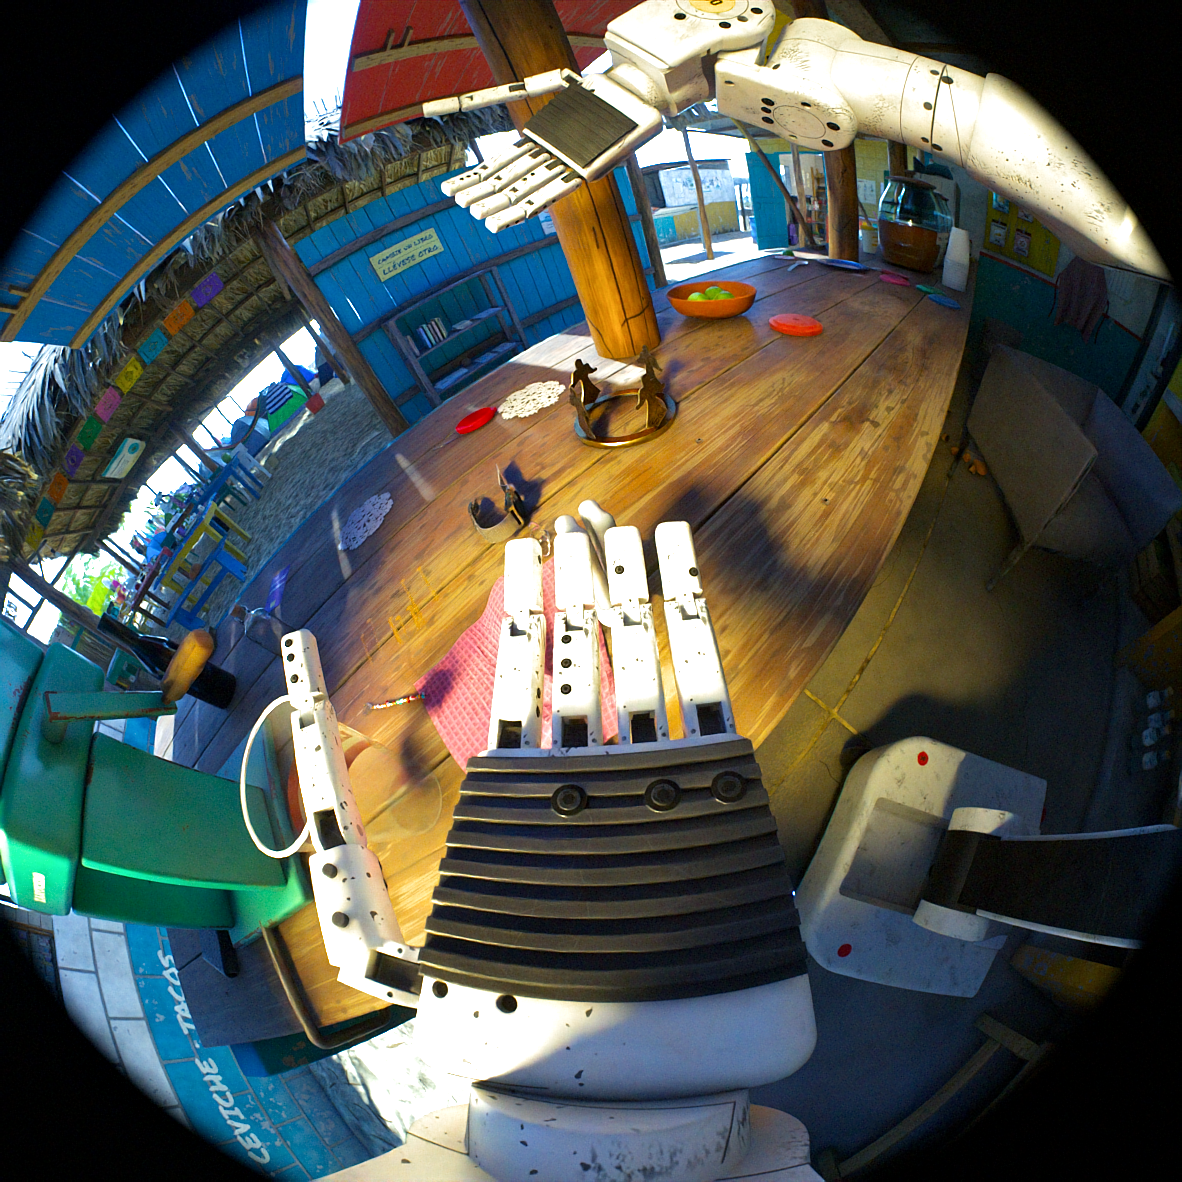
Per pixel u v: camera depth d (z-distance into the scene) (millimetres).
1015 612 742
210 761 307
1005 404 606
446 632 297
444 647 289
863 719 841
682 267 4170
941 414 264
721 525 274
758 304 525
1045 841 113
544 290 2789
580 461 368
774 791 836
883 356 347
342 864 62
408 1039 543
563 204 296
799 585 227
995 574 788
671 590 126
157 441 3730
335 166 848
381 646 317
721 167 5097
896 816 527
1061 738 450
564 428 414
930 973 210
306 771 82
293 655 106
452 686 265
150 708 141
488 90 97
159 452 4128
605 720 217
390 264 1865
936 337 352
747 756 75
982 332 1120
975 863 204
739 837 58
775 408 334
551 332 3140
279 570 483
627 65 71
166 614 3814
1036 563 761
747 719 194
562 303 2943
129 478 3507
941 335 353
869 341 376
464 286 2358
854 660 941
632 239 351
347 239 1529
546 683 232
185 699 415
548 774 81
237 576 2560
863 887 470
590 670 112
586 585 130
